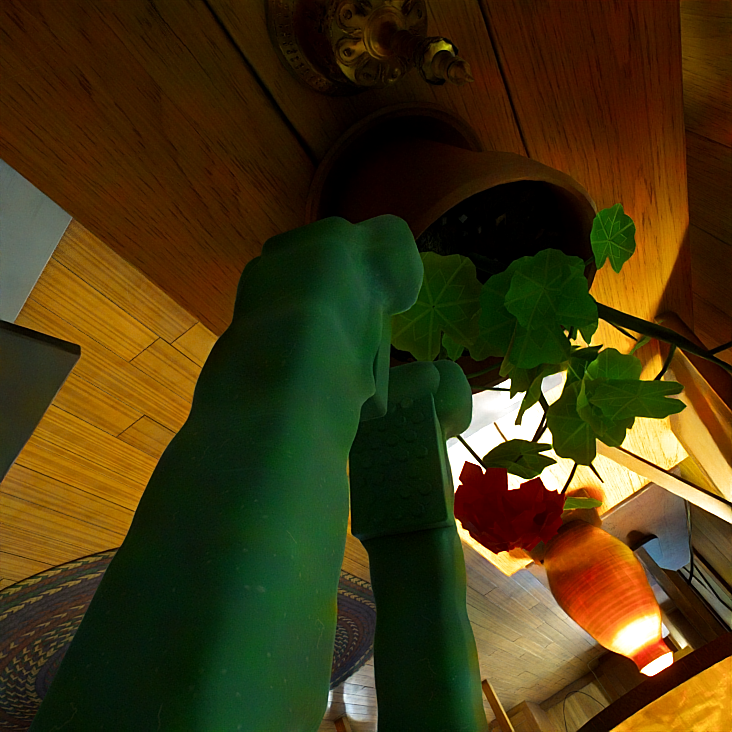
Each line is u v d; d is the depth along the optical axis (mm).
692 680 614
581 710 5028
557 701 5140
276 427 55
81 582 1419
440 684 98
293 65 303
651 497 1203
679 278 601
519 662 3842
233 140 330
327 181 364
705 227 621
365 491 118
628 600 771
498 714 3622
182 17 282
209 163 333
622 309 597
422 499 113
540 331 235
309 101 332
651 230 531
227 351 71
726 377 560
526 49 364
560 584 824
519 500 203
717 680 614
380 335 90
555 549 856
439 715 96
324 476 58
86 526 1302
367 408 82
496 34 350
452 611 105
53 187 309
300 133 343
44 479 1162
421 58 219
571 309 225
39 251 852
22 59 269
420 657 102
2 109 278
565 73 386
